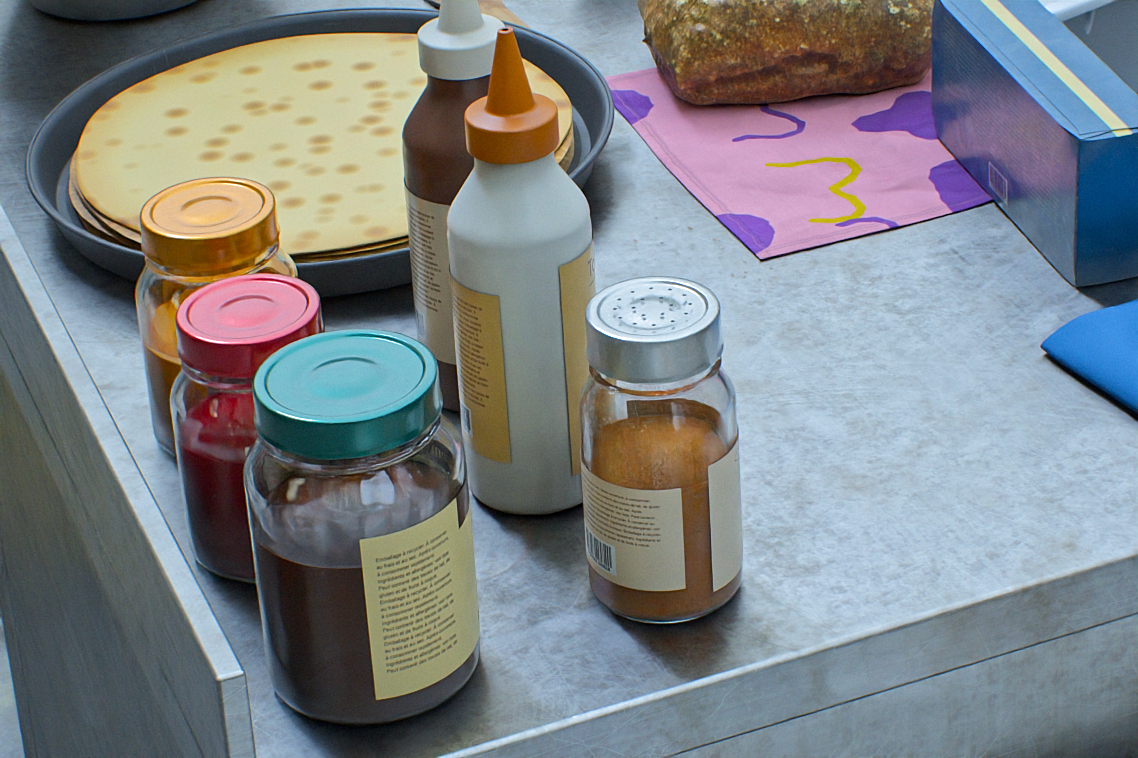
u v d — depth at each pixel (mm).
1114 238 1453
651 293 1219
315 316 1254
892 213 1542
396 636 1168
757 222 1542
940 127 1604
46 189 1600
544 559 1286
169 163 1603
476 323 1277
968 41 1542
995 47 1521
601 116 1618
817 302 1467
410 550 1155
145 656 1268
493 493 1314
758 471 1336
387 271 1498
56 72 1774
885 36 1642
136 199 1568
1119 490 1303
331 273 1490
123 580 1281
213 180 1371
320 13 1759
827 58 1641
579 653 1224
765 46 1632
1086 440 1340
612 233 1546
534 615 1249
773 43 1632
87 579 1496
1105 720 1310
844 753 1261
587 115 1651
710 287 1488
